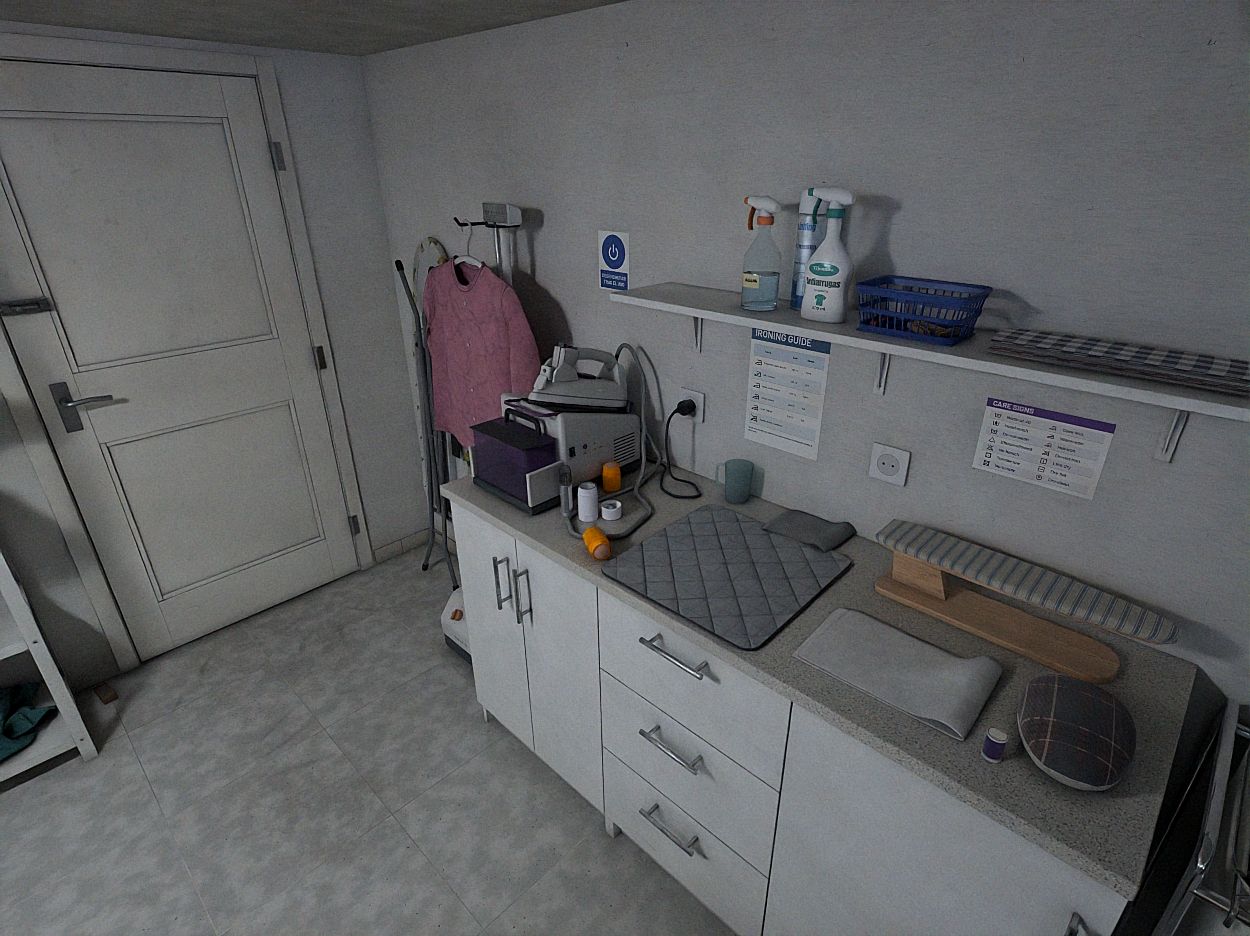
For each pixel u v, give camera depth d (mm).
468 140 2134
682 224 1653
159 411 2283
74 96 1907
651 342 1850
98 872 1754
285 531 2739
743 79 1424
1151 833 879
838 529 1554
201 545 2519
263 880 1734
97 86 1935
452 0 1554
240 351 2411
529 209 2033
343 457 2805
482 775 2027
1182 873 1185
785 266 1492
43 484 2103
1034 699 1006
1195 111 961
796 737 1186
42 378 2035
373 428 2876
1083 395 1168
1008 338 1087
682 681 1368
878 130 1268
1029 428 1244
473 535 1821
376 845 1821
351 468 2845
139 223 2106
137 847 1818
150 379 2237
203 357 2332
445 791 1976
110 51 1926
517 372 1954
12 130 1846
